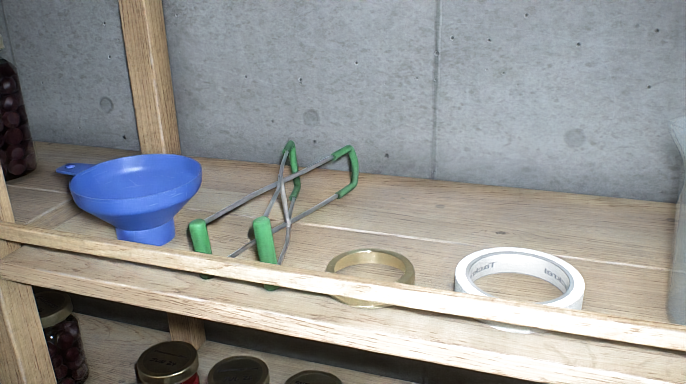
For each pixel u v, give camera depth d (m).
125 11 0.728
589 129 0.645
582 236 0.572
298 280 0.443
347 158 0.752
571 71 0.630
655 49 0.596
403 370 0.845
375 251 0.523
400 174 0.736
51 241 0.514
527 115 0.661
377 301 0.428
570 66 0.628
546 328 0.392
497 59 0.650
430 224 0.604
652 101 0.615
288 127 0.762
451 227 0.597
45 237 0.515
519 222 0.603
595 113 0.637
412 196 0.670
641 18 0.590
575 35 0.616
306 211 0.609
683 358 0.403
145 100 0.767
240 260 0.462
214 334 0.938
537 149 0.671
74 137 0.883
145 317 0.975
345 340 0.454
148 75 0.751
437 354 0.431
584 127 0.646
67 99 0.861
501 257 0.508
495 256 0.506
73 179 0.563
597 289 0.485
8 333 0.580
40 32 0.834
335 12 0.688
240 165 0.777
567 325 0.387
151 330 0.963
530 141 0.671
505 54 0.645
